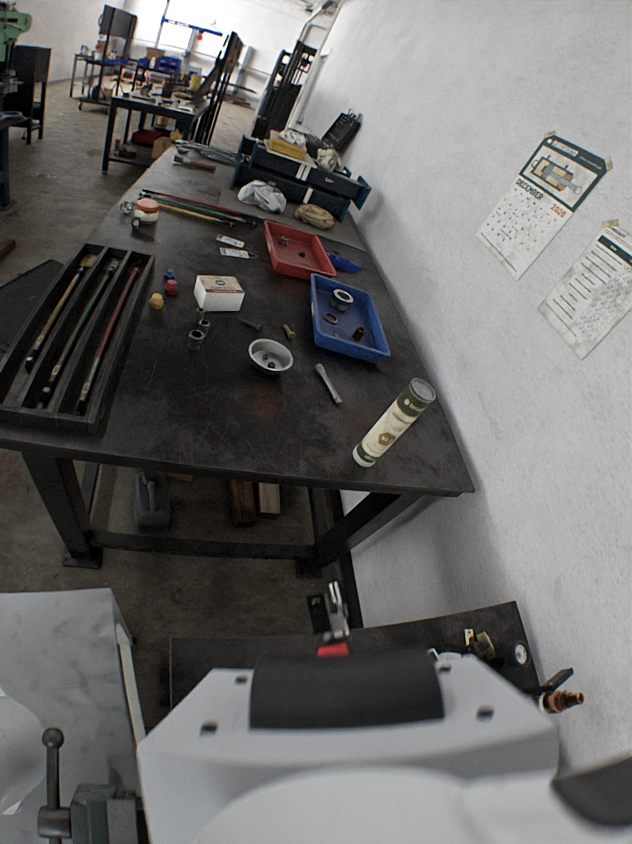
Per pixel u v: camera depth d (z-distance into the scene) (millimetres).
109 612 488
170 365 767
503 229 978
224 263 1114
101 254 853
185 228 1173
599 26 559
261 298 1065
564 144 749
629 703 468
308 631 1381
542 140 819
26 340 633
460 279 1158
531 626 733
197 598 1296
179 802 79
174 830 75
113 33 3953
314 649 529
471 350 1083
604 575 603
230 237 1248
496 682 122
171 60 4988
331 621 225
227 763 84
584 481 691
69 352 675
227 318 943
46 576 1095
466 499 1021
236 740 95
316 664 123
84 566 1174
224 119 7523
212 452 681
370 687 110
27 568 1077
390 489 858
